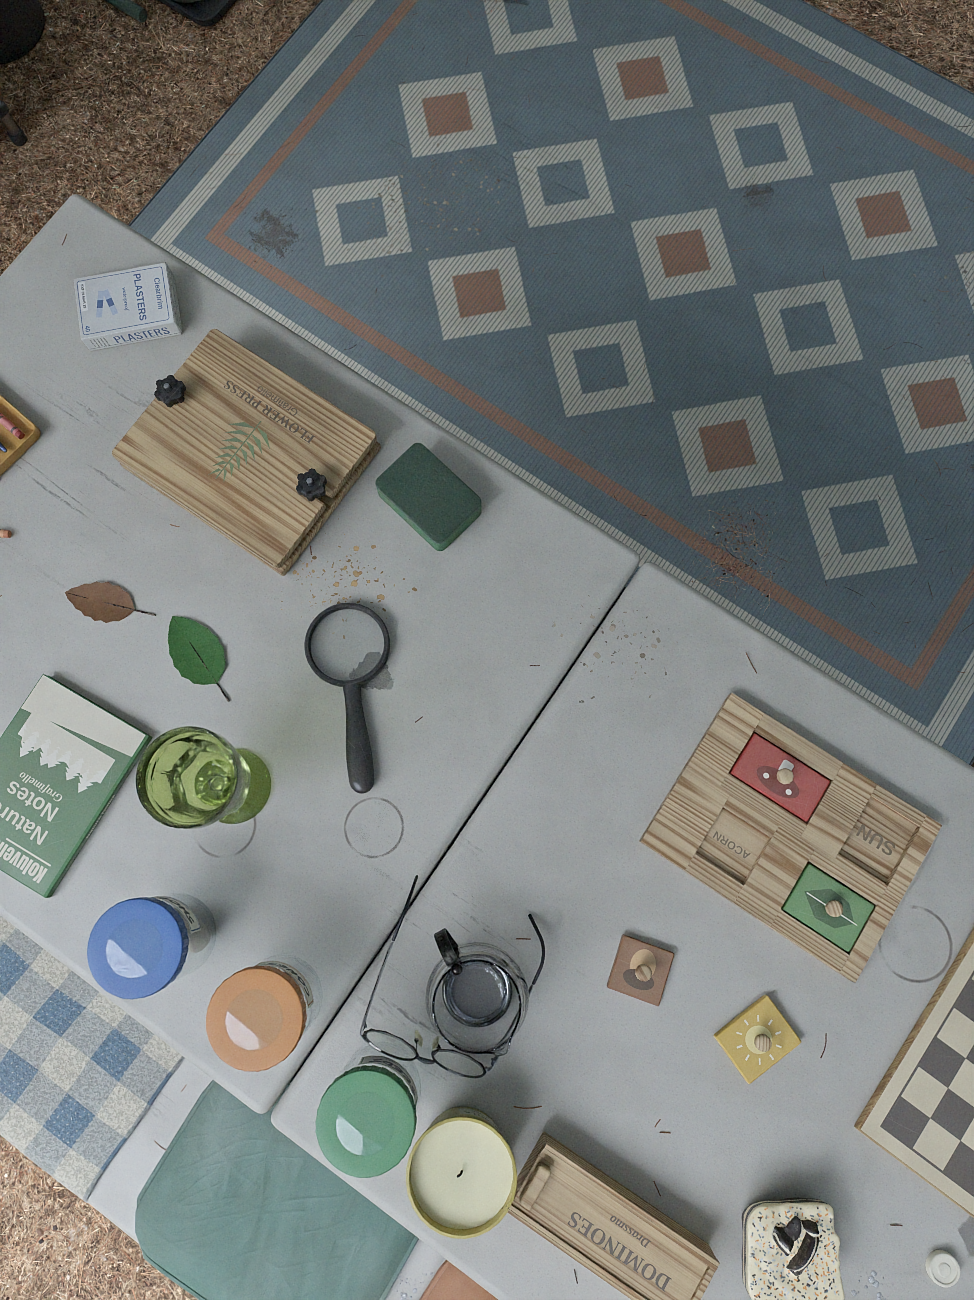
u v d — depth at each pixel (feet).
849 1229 2.652
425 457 3.028
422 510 2.991
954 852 2.865
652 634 3.011
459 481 3.011
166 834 2.889
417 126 6.161
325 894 2.849
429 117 6.175
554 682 2.989
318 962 2.808
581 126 6.154
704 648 3.001
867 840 2.858
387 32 6.313
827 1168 2.685
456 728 2.952
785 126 6.146
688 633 3.011
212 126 6.168
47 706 2.936
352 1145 2.377
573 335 5.846
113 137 6.168
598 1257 2.542
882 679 5.385
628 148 6.117
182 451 3.009
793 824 2.843
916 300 5.879
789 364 5.792
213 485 2.984
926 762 2.922
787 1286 2.501
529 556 3.067
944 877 2.850
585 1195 2.574
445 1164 2.524
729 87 6.210
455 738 2.945
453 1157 2.528
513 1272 2.634
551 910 2.836
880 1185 2.675
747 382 5.771
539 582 3.049
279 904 2.844
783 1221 2.536
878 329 5.837
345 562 3.066
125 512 3.106
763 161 6.091
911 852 2.824
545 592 3.042
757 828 2.852
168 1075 3.647
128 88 6.246
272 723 2.958
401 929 2.832
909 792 2.903
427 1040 2.762
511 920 2.831
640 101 6.190
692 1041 2.757
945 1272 2.606
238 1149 3.519
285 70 6.254
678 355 5.813
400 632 3.017
